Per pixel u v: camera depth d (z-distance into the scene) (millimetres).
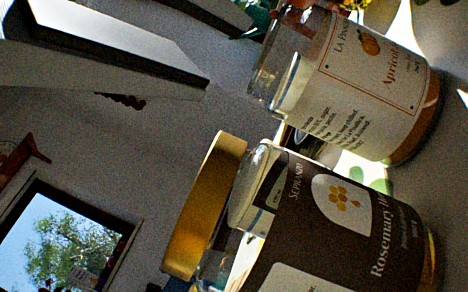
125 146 2190
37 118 2141
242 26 56
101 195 1952
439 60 197
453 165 147
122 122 2073
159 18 1832
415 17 262
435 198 152
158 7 1893
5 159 1883
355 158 282
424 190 164
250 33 1674
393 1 340
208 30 1871
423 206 159
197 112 1795
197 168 2167
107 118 2094
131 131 2109
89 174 2010
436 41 210
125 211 1964
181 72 56
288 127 566
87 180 1984
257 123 1711
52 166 1976
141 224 1911
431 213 150
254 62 1798
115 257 1809
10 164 1789
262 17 1563
